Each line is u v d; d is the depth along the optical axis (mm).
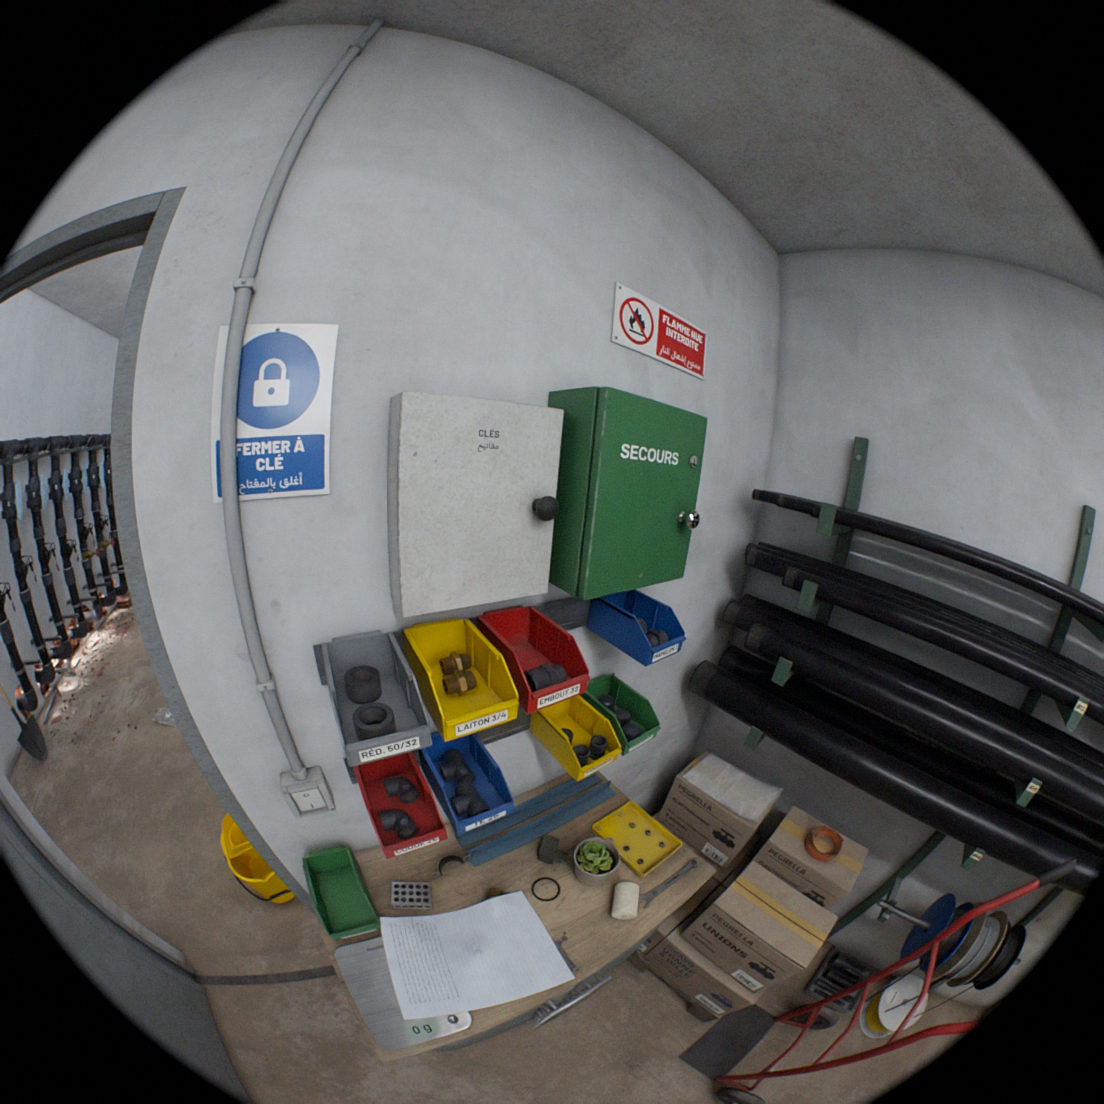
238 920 632
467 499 443
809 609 716
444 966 355
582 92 333
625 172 463
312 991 495
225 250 214
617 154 437
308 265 289
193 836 880
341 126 203
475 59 211
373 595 475
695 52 167
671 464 559
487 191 366
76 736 838
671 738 1215
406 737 359
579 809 759
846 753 646
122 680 1531
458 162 321
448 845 627
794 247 756
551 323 505
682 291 639
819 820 914
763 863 818
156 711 1468
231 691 373
